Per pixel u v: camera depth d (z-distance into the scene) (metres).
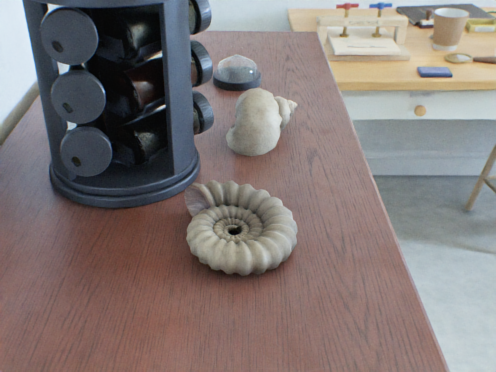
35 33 0.590
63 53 0.561
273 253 0.551
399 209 2.569
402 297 0.539
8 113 0.864
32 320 0.508
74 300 0.529
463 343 1.920
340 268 0.571
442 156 2.776
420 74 1.771
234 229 0.590
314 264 0.576
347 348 0.485
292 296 0.536
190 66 0.651
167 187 0.666
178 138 0.656
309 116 0.869
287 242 0.563
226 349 0.482
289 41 1.166
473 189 2.509
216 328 0.501
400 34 1.949
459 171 2.816
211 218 0.586
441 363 0.475
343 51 1.855
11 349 0.481
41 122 0.835
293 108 0.814
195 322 0.507
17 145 0.775
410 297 0.539
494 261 2.279
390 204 2.602
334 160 0.756
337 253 0.591
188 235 0.568
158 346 0.484
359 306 0.527
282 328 0.502
